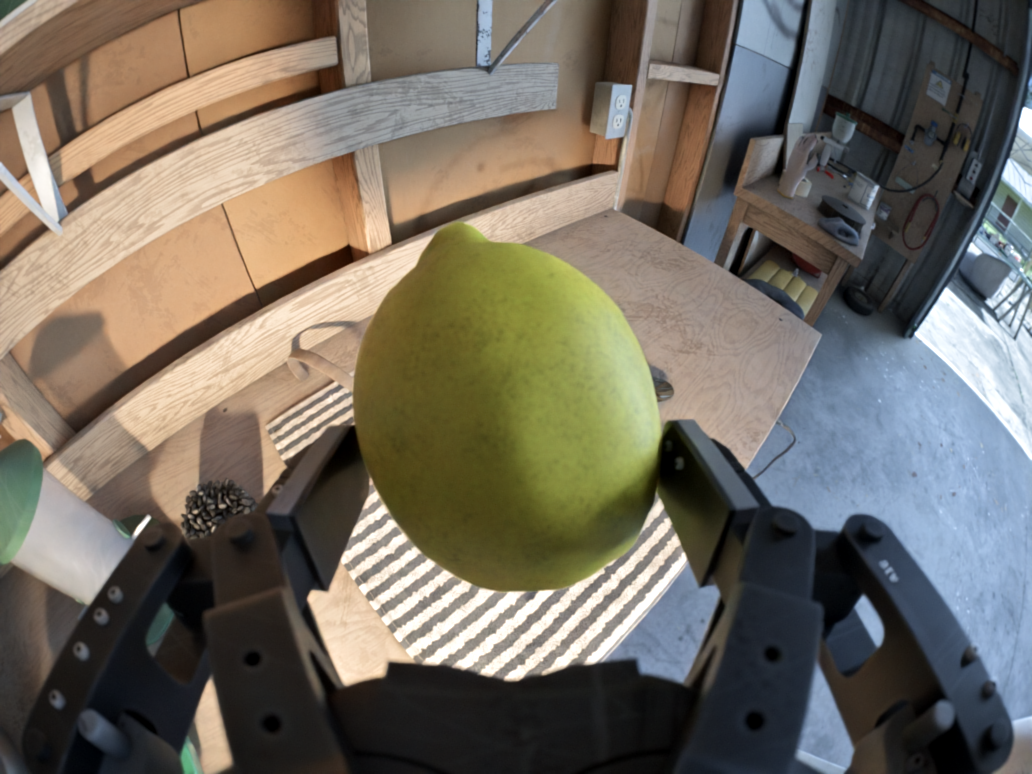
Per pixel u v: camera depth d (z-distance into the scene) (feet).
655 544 1.265
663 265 2.367
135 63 0.694
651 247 2.499
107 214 0.793
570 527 0.246
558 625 1.095
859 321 6.987
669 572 1.203
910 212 5.449
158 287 1.341
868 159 6.105
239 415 1.533
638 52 2.062
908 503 4.189
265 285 1.781
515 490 0.233
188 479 1.311
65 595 0.838
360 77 1.221
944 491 4.250
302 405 1.571
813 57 3.551
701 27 2.561
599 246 2.456
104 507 1.150
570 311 0.256
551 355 0.241
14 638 0.552
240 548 0.178
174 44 0.766
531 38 1.827
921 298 6.570
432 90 1.400
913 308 6.867
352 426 0.314
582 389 0.244
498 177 2.421
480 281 0.257
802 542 0.177
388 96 1.297
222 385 1.529
